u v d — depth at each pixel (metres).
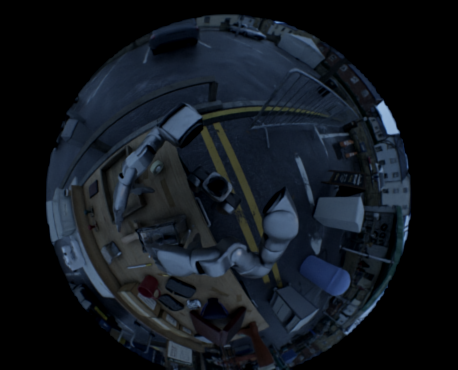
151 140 0.228
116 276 0.301
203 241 0.417
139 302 0.244
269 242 0.206
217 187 0.446
